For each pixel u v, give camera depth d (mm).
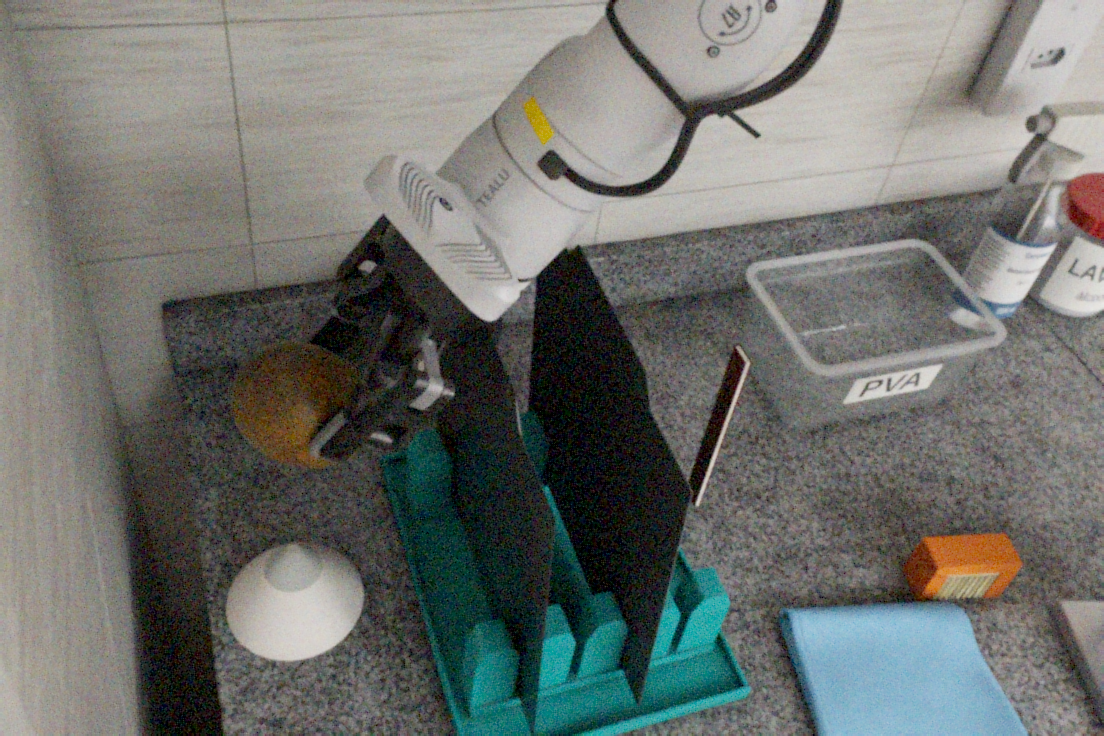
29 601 426
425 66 837
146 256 879
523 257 535
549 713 769
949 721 799
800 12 451
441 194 508
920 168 1119
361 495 886
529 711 733
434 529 864
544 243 531
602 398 699
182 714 1241
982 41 1019
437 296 547
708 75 463
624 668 781
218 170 843
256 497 873
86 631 568
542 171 502
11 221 544
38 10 717
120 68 761
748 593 865
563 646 734
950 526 939
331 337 654
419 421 566
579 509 812
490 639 714
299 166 864
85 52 746
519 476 615
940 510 950
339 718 755
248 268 921
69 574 539
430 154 898
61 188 812
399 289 589
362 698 766
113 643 678
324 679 773
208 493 870
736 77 464
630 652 758
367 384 580
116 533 796
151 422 1014
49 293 640
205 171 840
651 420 618
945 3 970
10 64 661
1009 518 953
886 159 1091
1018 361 1097
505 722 760
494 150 514
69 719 479
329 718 754
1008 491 975
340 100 834
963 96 1063
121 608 753
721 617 785
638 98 477
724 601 767
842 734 781
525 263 539
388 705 765
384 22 800
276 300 932
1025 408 1051
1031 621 882
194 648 1306
